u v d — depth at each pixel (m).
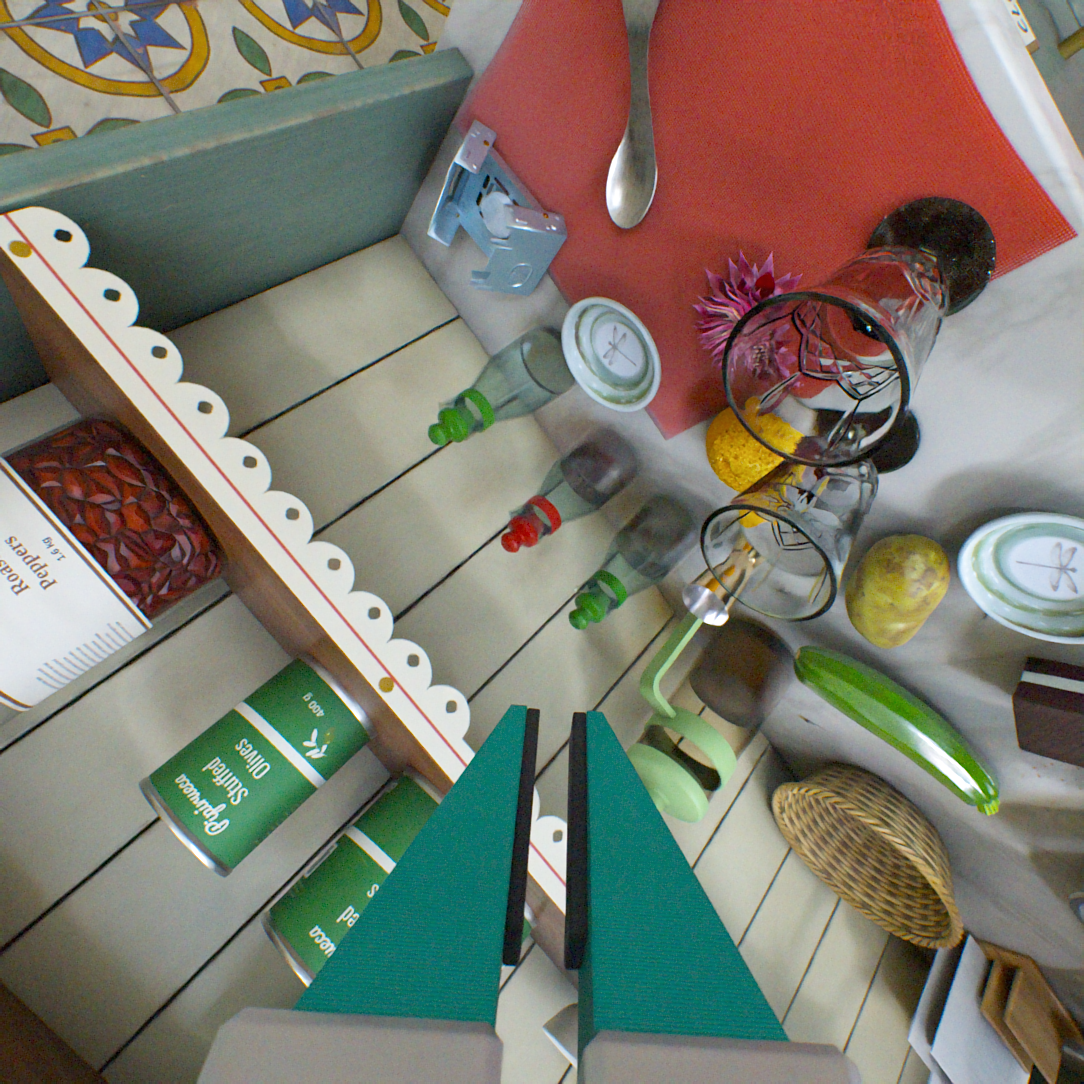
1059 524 0.363
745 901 0.660
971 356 0.352
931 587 0.415
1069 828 0.508
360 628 0.337
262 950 0.441
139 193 0.341
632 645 0.653
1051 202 0.291
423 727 0.344
